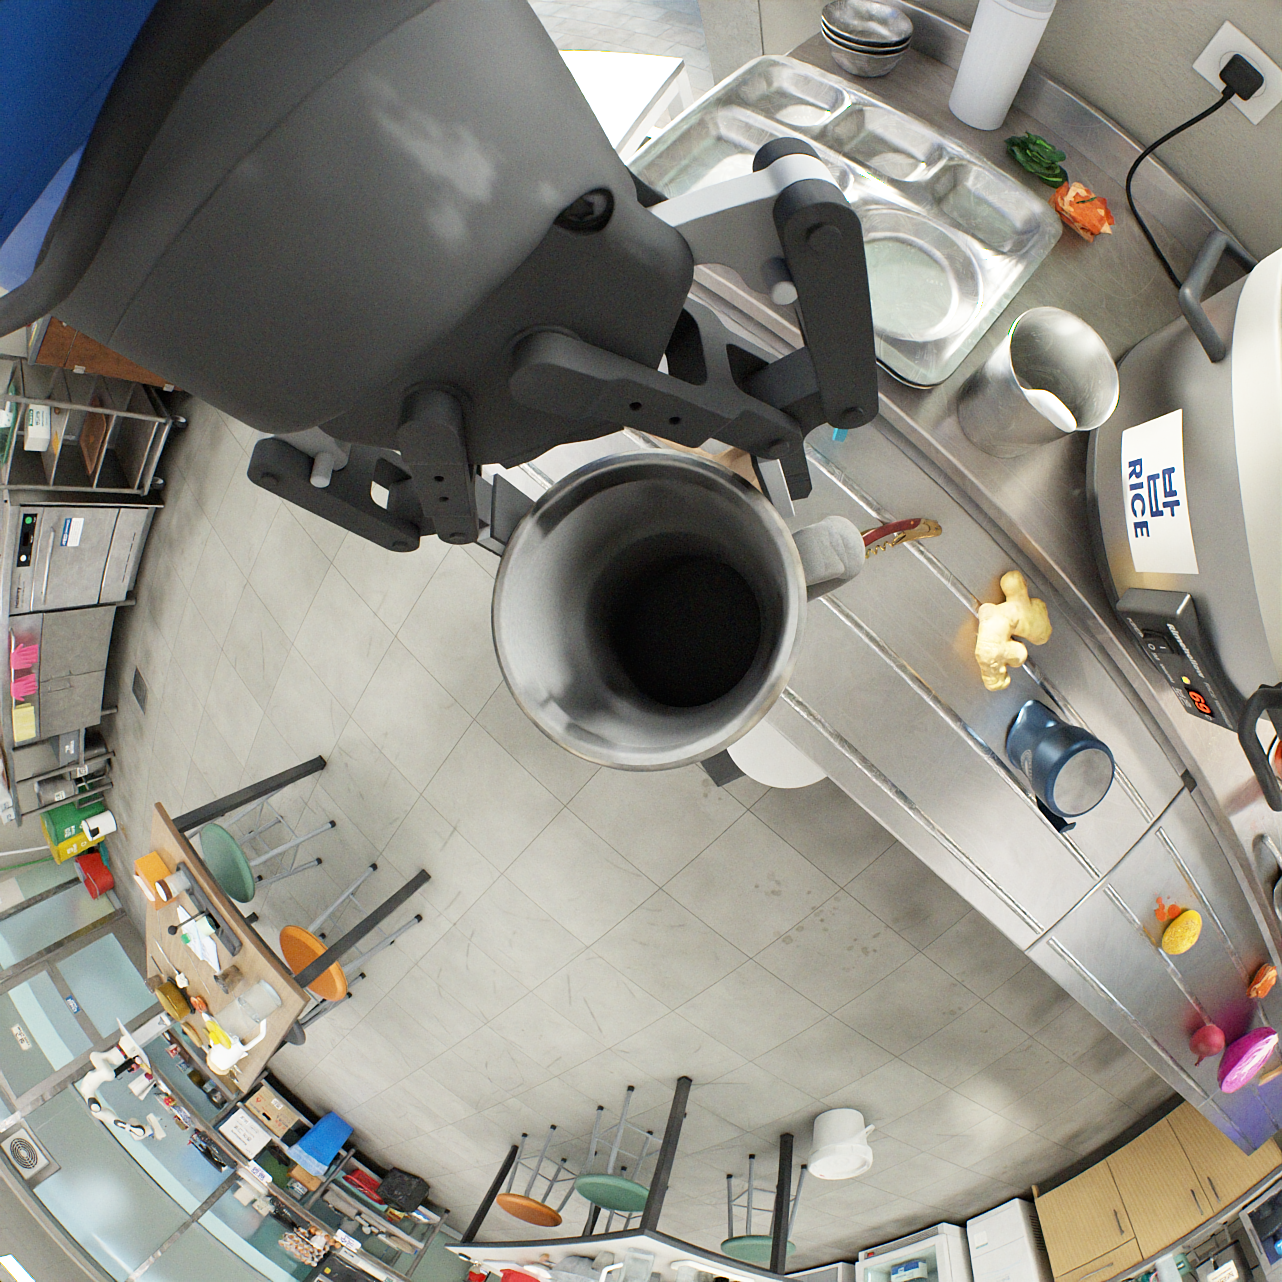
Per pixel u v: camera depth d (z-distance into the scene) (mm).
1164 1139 1012
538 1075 1813
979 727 520
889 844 1391
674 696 269
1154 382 281
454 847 1693
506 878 1665
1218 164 196
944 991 1407
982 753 520
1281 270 122
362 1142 2422
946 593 511
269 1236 1505
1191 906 468
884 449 506
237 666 1845
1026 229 367
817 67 392
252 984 1047
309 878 1918
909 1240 1539
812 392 104
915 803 544
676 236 65
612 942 1616
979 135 370
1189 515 255
